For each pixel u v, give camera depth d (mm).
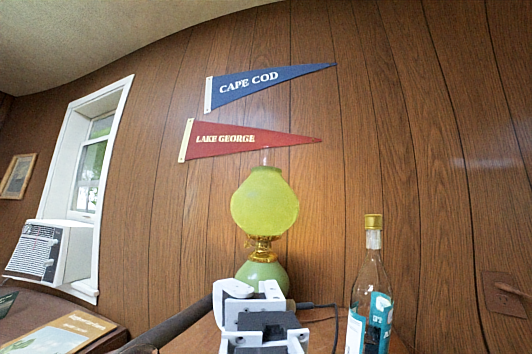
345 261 538
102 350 563
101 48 1013
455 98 526
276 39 752
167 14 846
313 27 718
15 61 1150
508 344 392
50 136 1206
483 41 532
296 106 666
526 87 479
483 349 399
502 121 477
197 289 636
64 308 731
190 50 885
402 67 592
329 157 605
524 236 417
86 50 1022
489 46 525
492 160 467
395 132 564
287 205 425
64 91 1288
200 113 771
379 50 626
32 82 1320
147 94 904
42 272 762
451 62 548
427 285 463
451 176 496
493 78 504
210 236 659
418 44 590
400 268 494
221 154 702
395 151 555
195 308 440
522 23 516
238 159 684
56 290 861
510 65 500
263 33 778
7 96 1489
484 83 508
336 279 535
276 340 78
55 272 735
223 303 120
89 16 835
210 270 637
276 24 772
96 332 592
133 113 907
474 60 528
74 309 730
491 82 503
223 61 801
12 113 1470
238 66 771
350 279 525
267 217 409
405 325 456
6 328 642
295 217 456
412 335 445
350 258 536
